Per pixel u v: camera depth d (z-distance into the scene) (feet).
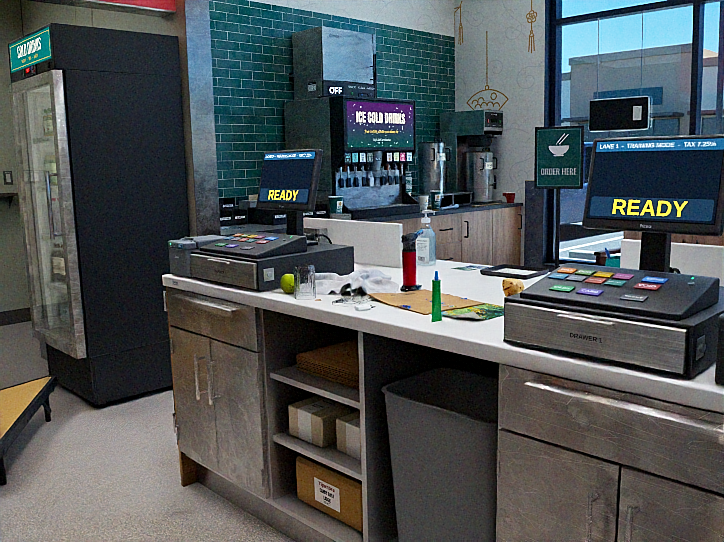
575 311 4.863
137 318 11.978
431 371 6.617
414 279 6.982
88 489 8.761
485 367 7.442
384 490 6.440
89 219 11.193
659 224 4.852
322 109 15.740
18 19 17.649
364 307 6.094
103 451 9.950
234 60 15.753
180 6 12.017
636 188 5.000
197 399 7.913
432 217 17.434
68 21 15.578
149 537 7.595
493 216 19.354
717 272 5.755
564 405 4.575
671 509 4.116
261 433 7.292
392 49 19.416
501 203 19.652
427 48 20.475
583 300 4.493
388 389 6.190
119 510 8.210
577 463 4.557
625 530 4.358
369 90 17.182
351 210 15.562
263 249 7.280
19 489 8.766
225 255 7.465
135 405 11.875
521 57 19.730
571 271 5.026
